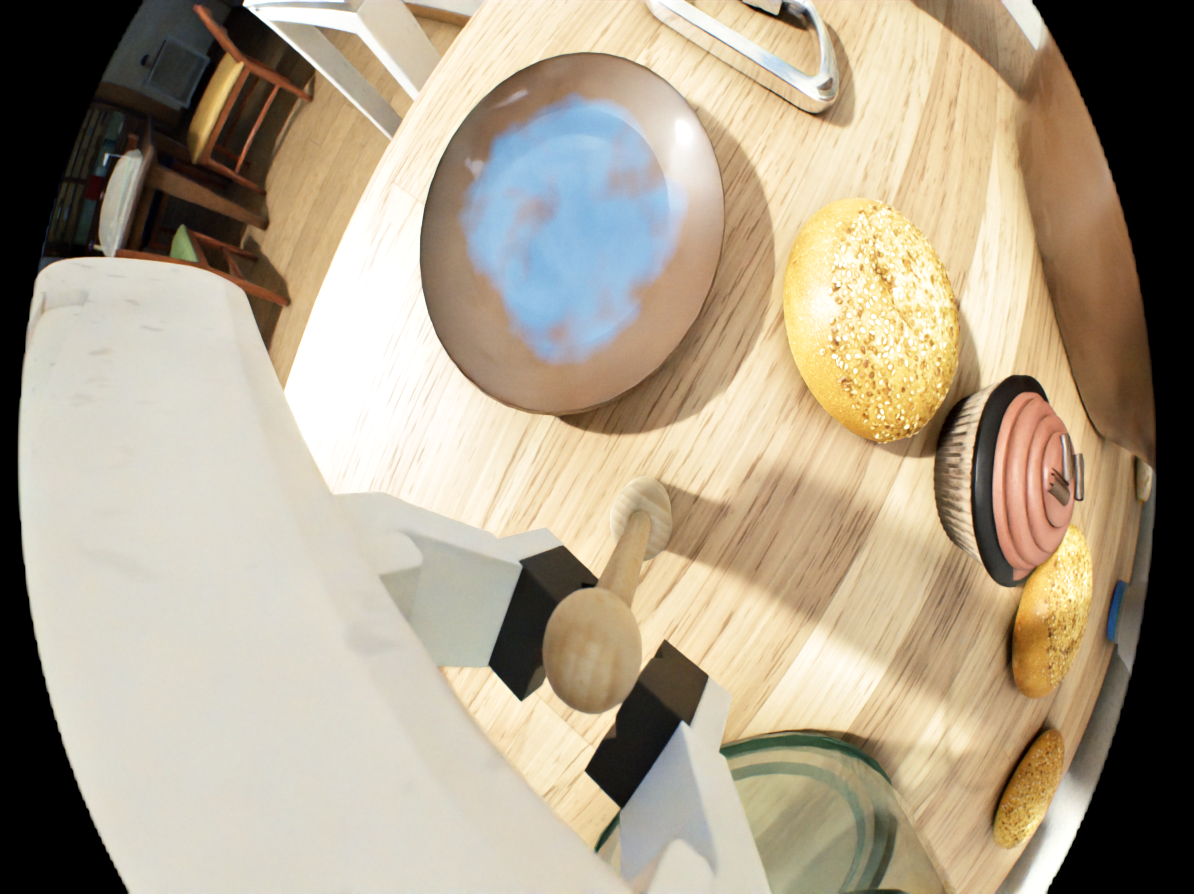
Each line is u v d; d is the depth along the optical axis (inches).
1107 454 3.16
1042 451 2.61
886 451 5.01
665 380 5.70
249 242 51.63
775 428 5.39
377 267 6.73
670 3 4.96
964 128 4.20
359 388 6.85
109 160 38.19
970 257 4.44
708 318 5.55
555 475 6.08
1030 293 4.02
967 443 3.90
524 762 6.34
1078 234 2.18
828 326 4.21
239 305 2.08
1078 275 2.54
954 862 4.33
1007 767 4.09
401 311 6.61
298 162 48.55
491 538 2.41
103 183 38.63
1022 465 2.85
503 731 6.40
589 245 5.53
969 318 4.52
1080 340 2.99
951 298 3.58
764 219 5.31
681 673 2.24
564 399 5.38
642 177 5.33
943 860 4.44
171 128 66.41
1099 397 2.71
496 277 5.83
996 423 3.34
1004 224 4.12
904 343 3.70
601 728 6.03
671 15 5.08
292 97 49.80
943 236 4.57
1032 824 2.56
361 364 6.83
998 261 4.24
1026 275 4.03
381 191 6.71
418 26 9.17
